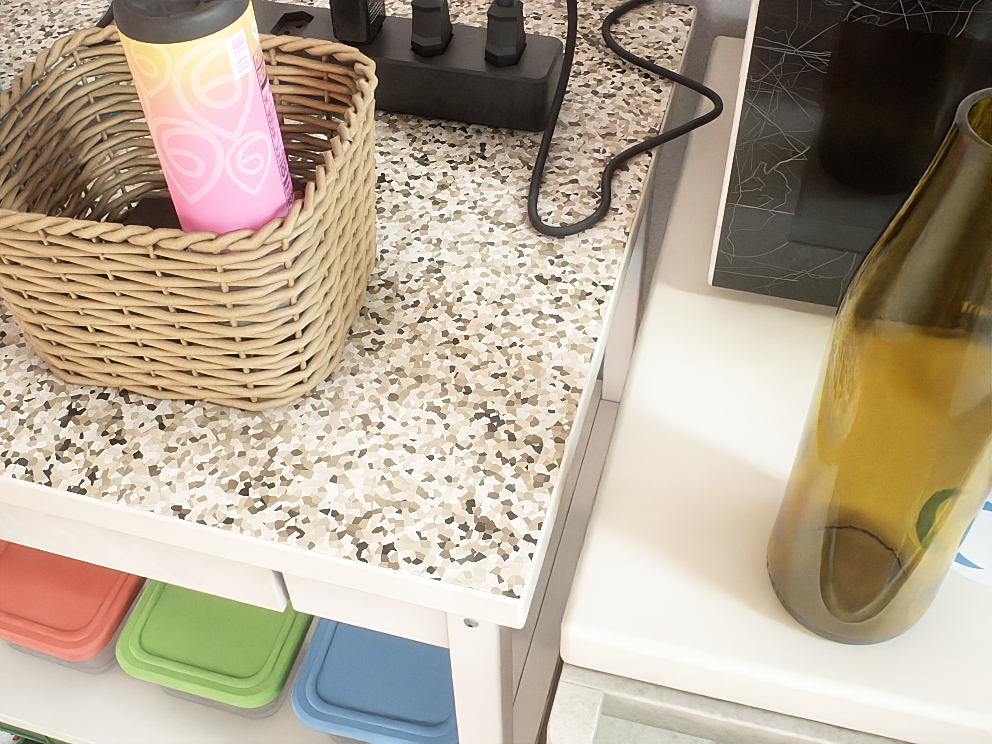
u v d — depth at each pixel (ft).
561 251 2.083
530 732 2.867
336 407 1.828
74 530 1.937
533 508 1.682
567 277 2.034
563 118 2.380
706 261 2.155
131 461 1.757
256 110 1.454
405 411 1.819
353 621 1.921
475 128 2.360
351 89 1.857
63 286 1.643
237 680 2.713
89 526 1.909
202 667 2.744
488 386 1.854
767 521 1.736
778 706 1.609
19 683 2.979
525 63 2.280
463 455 1.755
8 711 2.923
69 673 2.999
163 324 1.692
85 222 1.539
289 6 2.462
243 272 1.564
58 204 1.934
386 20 2.410
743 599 1.641
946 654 1.571
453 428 1.793
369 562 1.622
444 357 1.901
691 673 1.605
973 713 1.510
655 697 1.690
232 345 1.685
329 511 1.685
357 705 2.669
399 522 1.669
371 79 1.777
